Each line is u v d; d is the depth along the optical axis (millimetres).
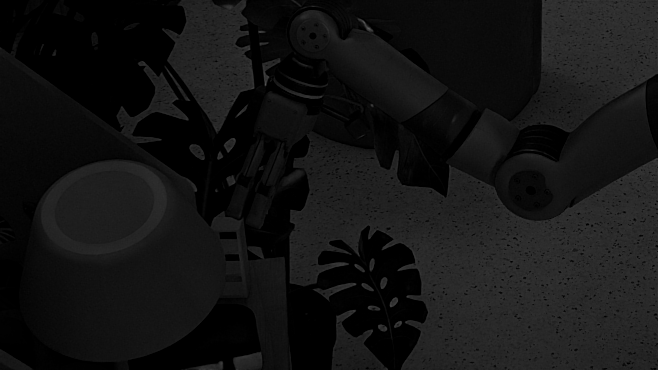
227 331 1858
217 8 4299
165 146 2275
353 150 3606
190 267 1554
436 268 3182
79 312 1515
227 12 4275
